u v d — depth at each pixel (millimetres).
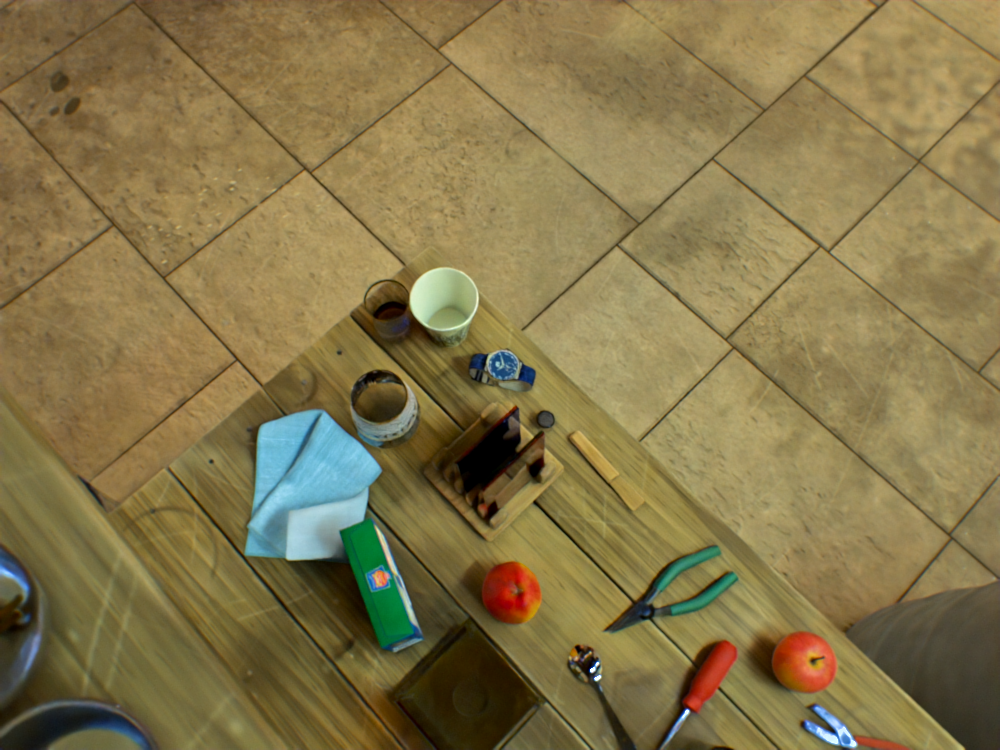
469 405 1096
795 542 1883
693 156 2235
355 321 1149
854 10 2402
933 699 1286
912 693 1345
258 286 2107
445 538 1036
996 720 1141
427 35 2377
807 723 954
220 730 446
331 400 1099
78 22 2397
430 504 1051
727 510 1908
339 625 1001
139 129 2271
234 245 2147
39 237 2157
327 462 1051
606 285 2105
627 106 2291
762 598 1010
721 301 2089
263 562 1027
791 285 2103
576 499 1052
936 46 2357
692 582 1017
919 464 1944
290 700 972
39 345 2053
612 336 2057
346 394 1101
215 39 2375
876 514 1904
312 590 1015
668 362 2033
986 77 2320
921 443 1961
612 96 2303
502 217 2173
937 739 956
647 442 1964
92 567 475
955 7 2405
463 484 1010
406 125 2272
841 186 2201
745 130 2267
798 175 2213
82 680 455
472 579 1019
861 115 2281
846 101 2294
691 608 994
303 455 1043
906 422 1979
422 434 1082
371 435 1018
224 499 1054
